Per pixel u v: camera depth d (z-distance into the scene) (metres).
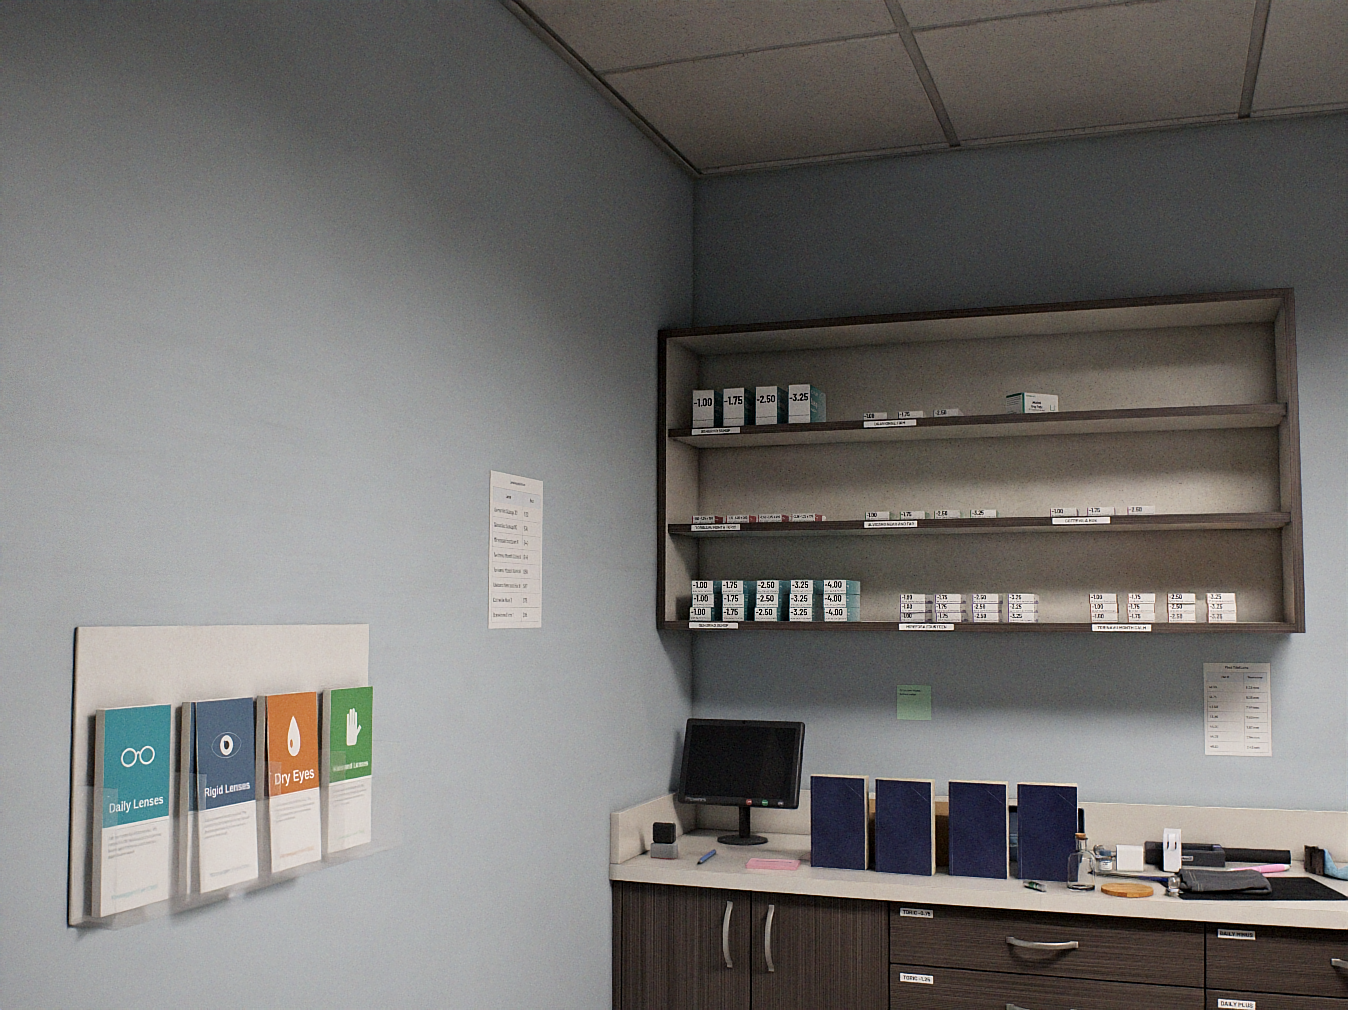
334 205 1.798
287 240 1.698
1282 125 2.775
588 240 2.614
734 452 3.124
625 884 2.645
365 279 1.867
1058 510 2.690
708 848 2.817
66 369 1.342
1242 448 2.746
